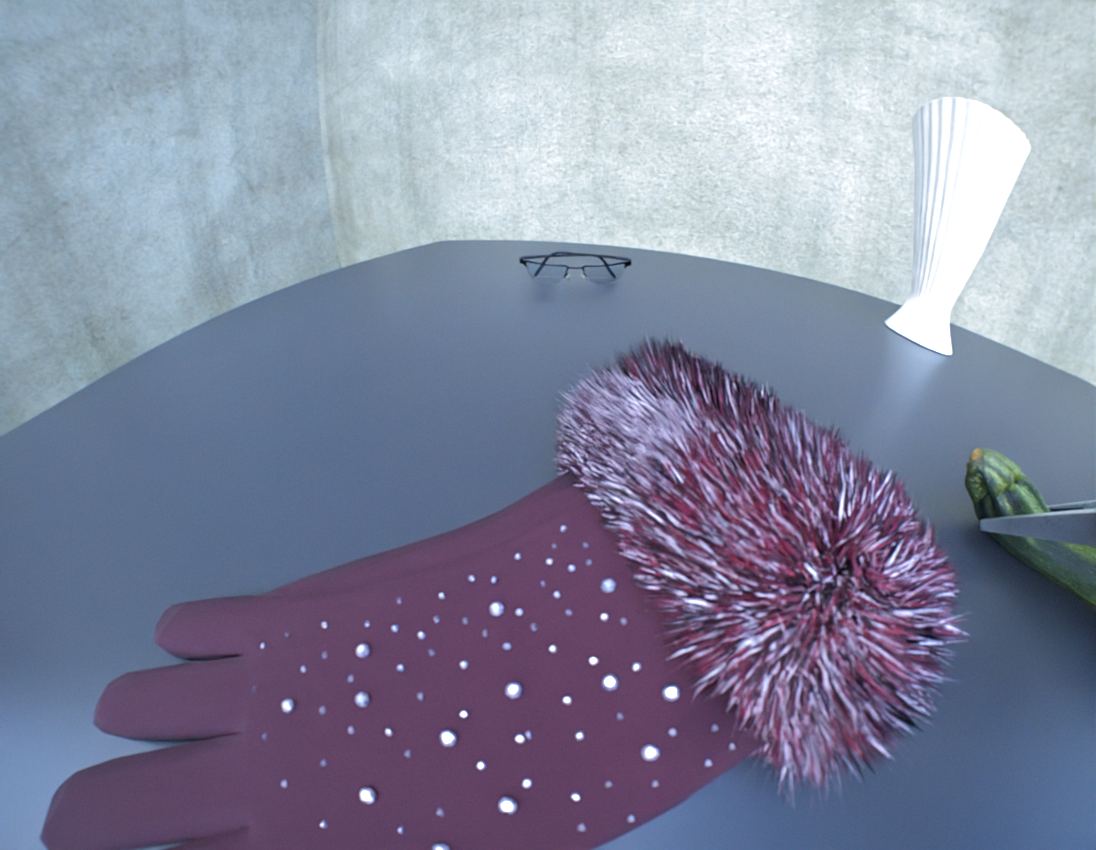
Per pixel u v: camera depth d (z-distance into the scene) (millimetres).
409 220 1070
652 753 52
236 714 50
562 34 581
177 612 69
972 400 206
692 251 766
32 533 74
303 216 1106
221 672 58
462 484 144
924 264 288
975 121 151
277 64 703
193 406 197
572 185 802
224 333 350
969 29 207
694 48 502
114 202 459
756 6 389
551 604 85
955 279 259
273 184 937
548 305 348
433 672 70
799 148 534
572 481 117
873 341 307
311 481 141
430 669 70
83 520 93
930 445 157
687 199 707
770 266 699
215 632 67
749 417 96
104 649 53
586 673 69
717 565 71
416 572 94
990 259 407
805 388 213
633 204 767
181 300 771
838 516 70
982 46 210
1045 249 313
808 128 500
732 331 298
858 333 325
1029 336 407
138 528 100
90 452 140
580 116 694
